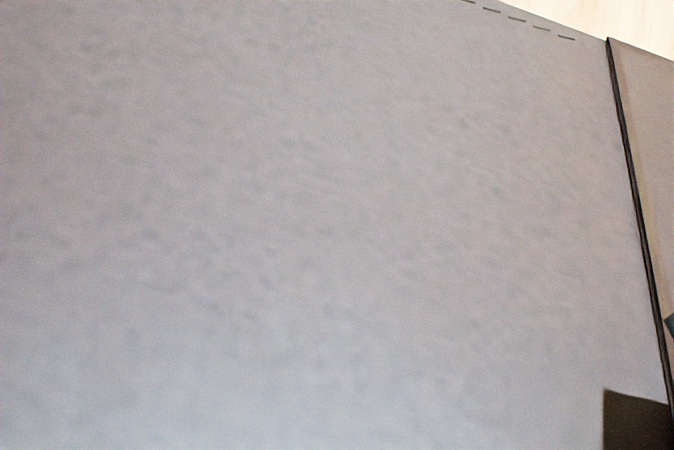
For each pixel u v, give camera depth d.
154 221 0.084
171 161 0.089
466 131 0.107
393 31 0.116
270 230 0.087
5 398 0.068
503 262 0.094
